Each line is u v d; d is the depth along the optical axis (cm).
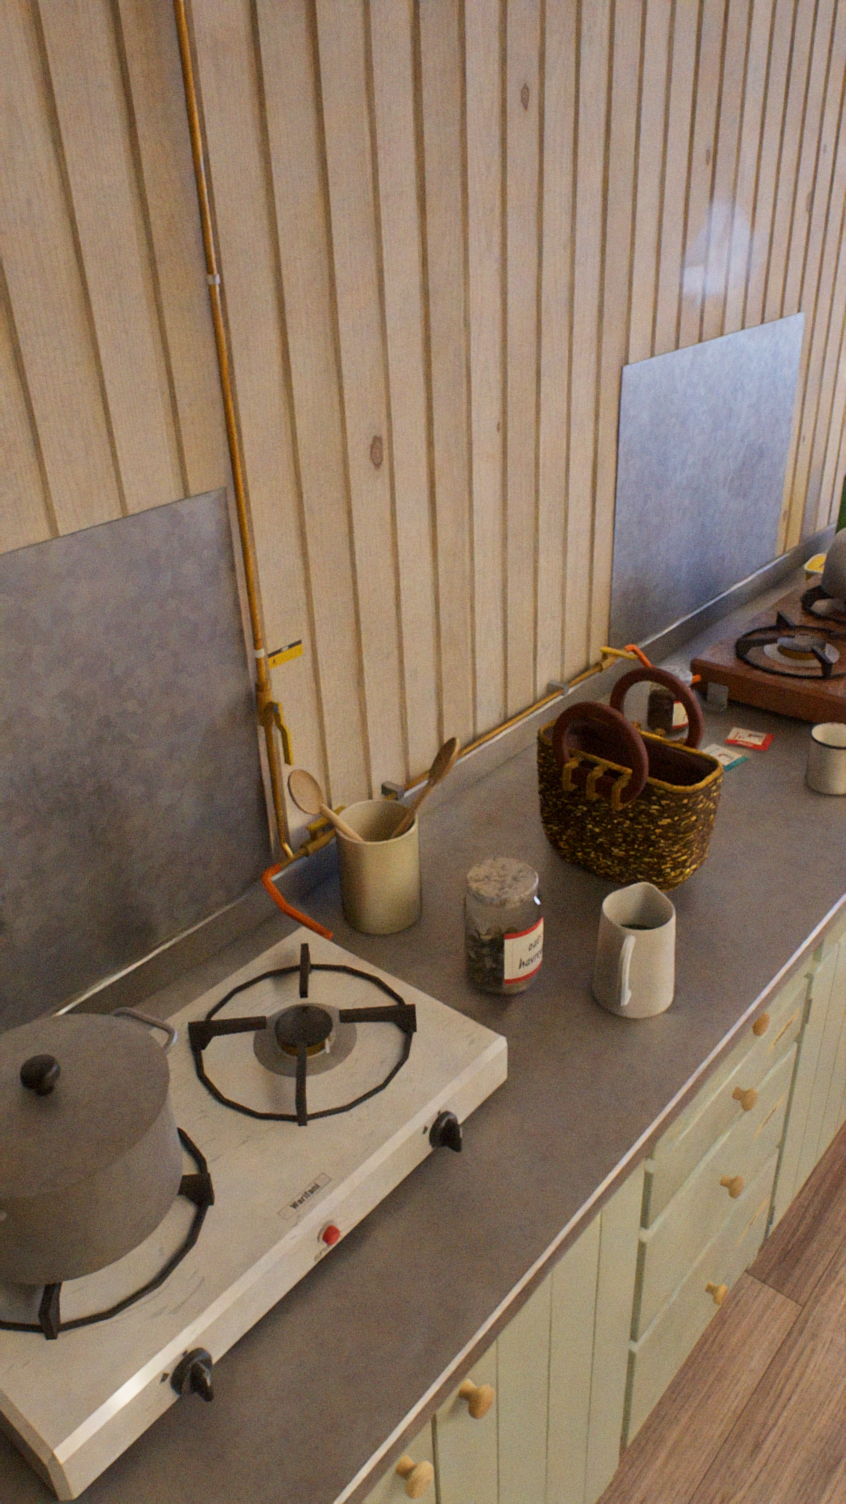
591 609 197.9
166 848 134.8
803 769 181.7
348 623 148.9
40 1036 100.0
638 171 169.1
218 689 133.6
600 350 176.0
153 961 137.3
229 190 114.7
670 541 212.1
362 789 162.0
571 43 148.6
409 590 156.7
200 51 107.6
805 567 249.7
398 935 147.7
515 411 163.3
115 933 132.5
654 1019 131.7
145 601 121.4
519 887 131.0
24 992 124.6
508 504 168.9
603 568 196.6
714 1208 162.2
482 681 177.8
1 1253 89.4
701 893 153.2
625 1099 120.9
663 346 189.9
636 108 165.1
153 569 121.0
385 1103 111.6
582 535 187.9
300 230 123.2
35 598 110.9
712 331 201.4
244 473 127.8
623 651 204.8
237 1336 95.9
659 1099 120.7
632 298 178.2
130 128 105.1
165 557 121.7
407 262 137.3
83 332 107.6
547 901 153.0
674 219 180.7
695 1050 127.0
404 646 159.6
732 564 237.1
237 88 111.9
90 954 130.5
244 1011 124.5
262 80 114.0
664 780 154.5
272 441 129.2
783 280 218.5
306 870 155.1
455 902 153.6
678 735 193.7
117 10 100.4
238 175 115.0
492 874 133.6
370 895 144.4
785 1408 178.8
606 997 132.4
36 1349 90.0
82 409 109.2
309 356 129.7
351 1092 113.1
